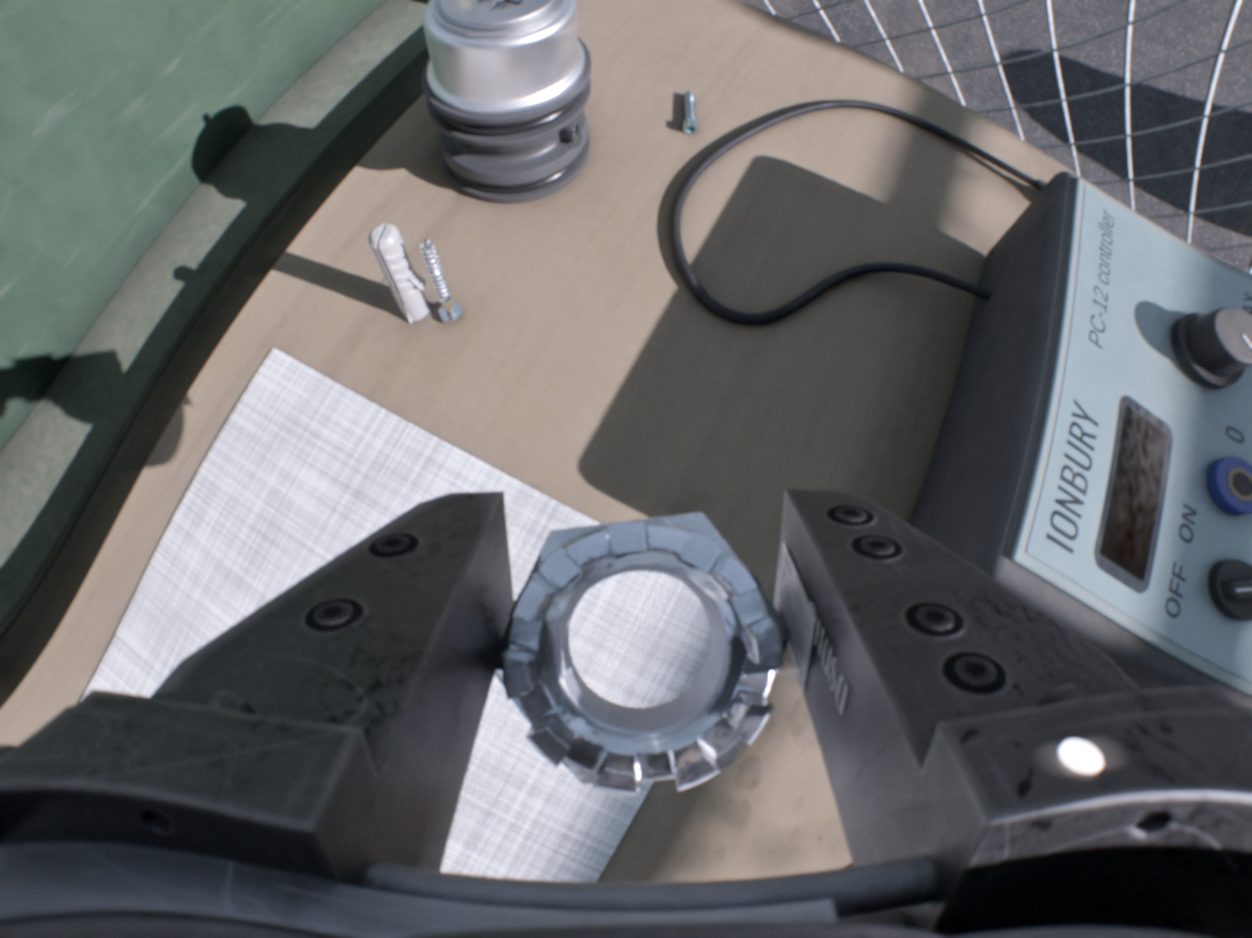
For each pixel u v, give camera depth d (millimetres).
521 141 308
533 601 102
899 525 106
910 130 396
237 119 466
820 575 96
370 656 74
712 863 267
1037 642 71
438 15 252
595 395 327
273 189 465
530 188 351
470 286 341
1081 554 210
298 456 309
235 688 66
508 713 282
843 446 326
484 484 310
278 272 340
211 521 297
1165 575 209
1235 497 214
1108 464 221
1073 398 228
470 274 343
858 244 362
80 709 50
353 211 353
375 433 314
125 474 426
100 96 349
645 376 331
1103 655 67
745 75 399
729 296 346
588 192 361
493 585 112
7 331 363
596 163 368
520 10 250
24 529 377
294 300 335
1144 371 235
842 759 79
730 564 102
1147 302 247
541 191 354
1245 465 219
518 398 324
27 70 315
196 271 441
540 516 307
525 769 275
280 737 51
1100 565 209
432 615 83
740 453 322
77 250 384
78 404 406
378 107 510
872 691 71
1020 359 251
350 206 354
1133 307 245
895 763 61
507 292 341
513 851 263
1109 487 218
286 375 321
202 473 304
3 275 347
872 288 354
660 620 297
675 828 271
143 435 431
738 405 329
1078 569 208
